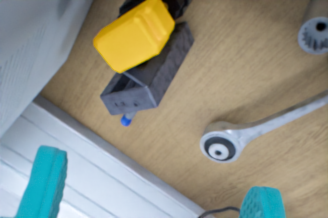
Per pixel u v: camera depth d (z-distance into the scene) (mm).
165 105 494
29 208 138
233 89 441
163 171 597
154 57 355
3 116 357
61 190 165
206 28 396
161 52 361
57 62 436
